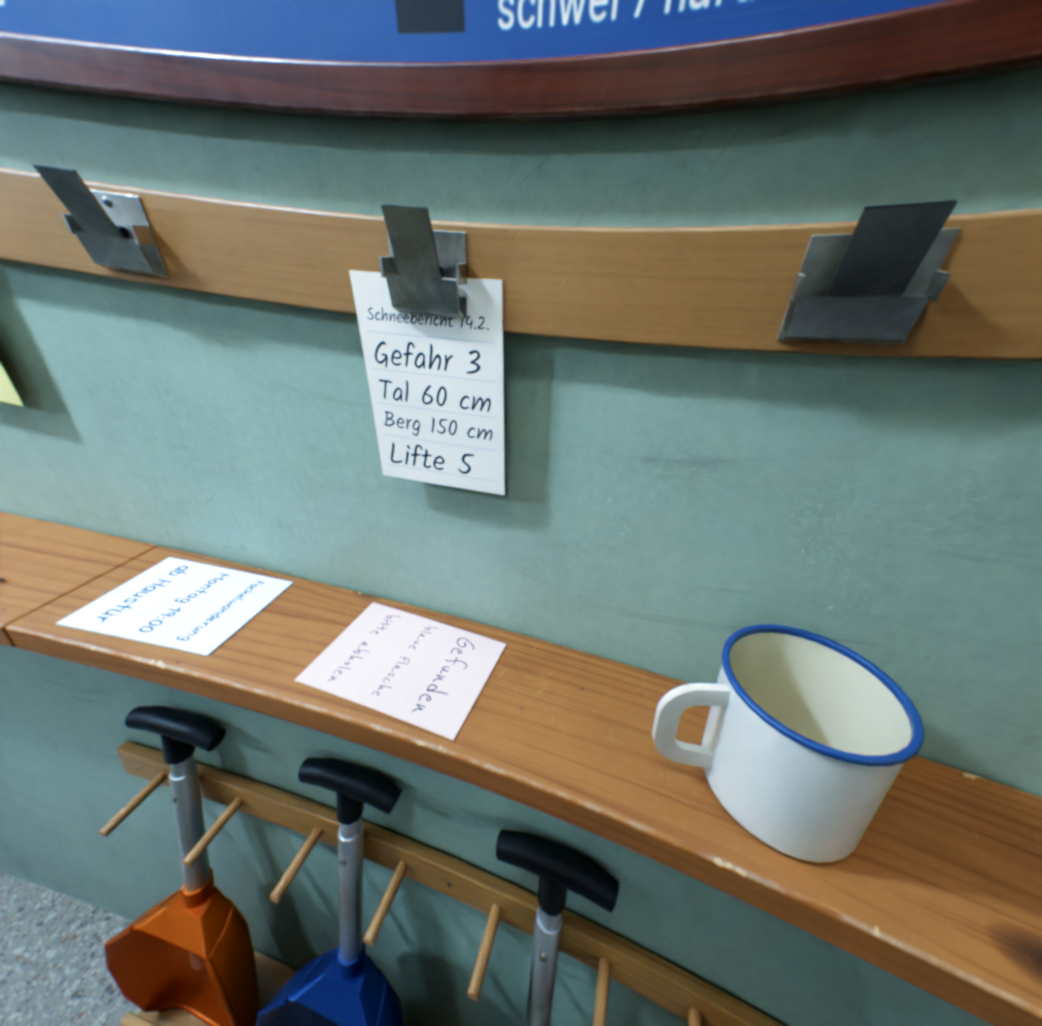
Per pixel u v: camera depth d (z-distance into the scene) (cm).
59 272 40.4
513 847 52.5
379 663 38.9
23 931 108.8
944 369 25.3
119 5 29.4
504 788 32.5
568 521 35.8
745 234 24.0
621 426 31.3
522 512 36.7
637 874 51.6
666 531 33.6
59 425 48.7
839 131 22.9
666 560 34.6
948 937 27.1
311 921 83.8
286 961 93.8
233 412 41.5
